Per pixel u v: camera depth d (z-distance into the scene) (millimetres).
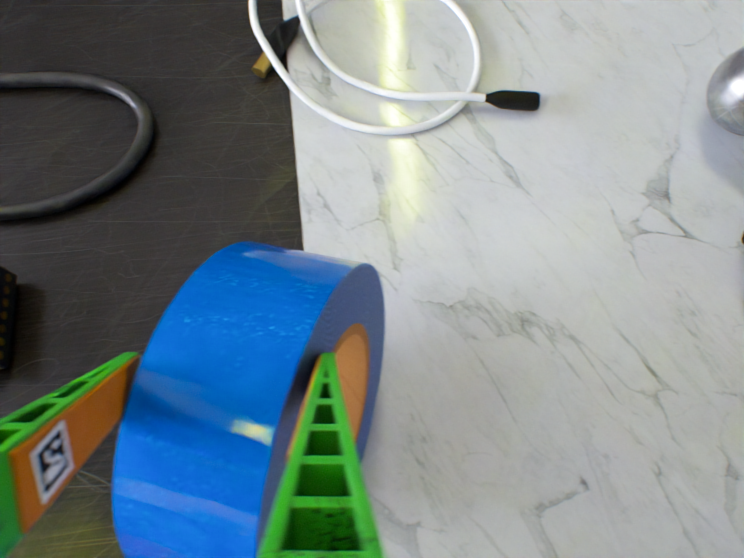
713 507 274
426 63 373
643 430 288
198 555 175
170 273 333
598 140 347
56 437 140
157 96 378
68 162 364
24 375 317
